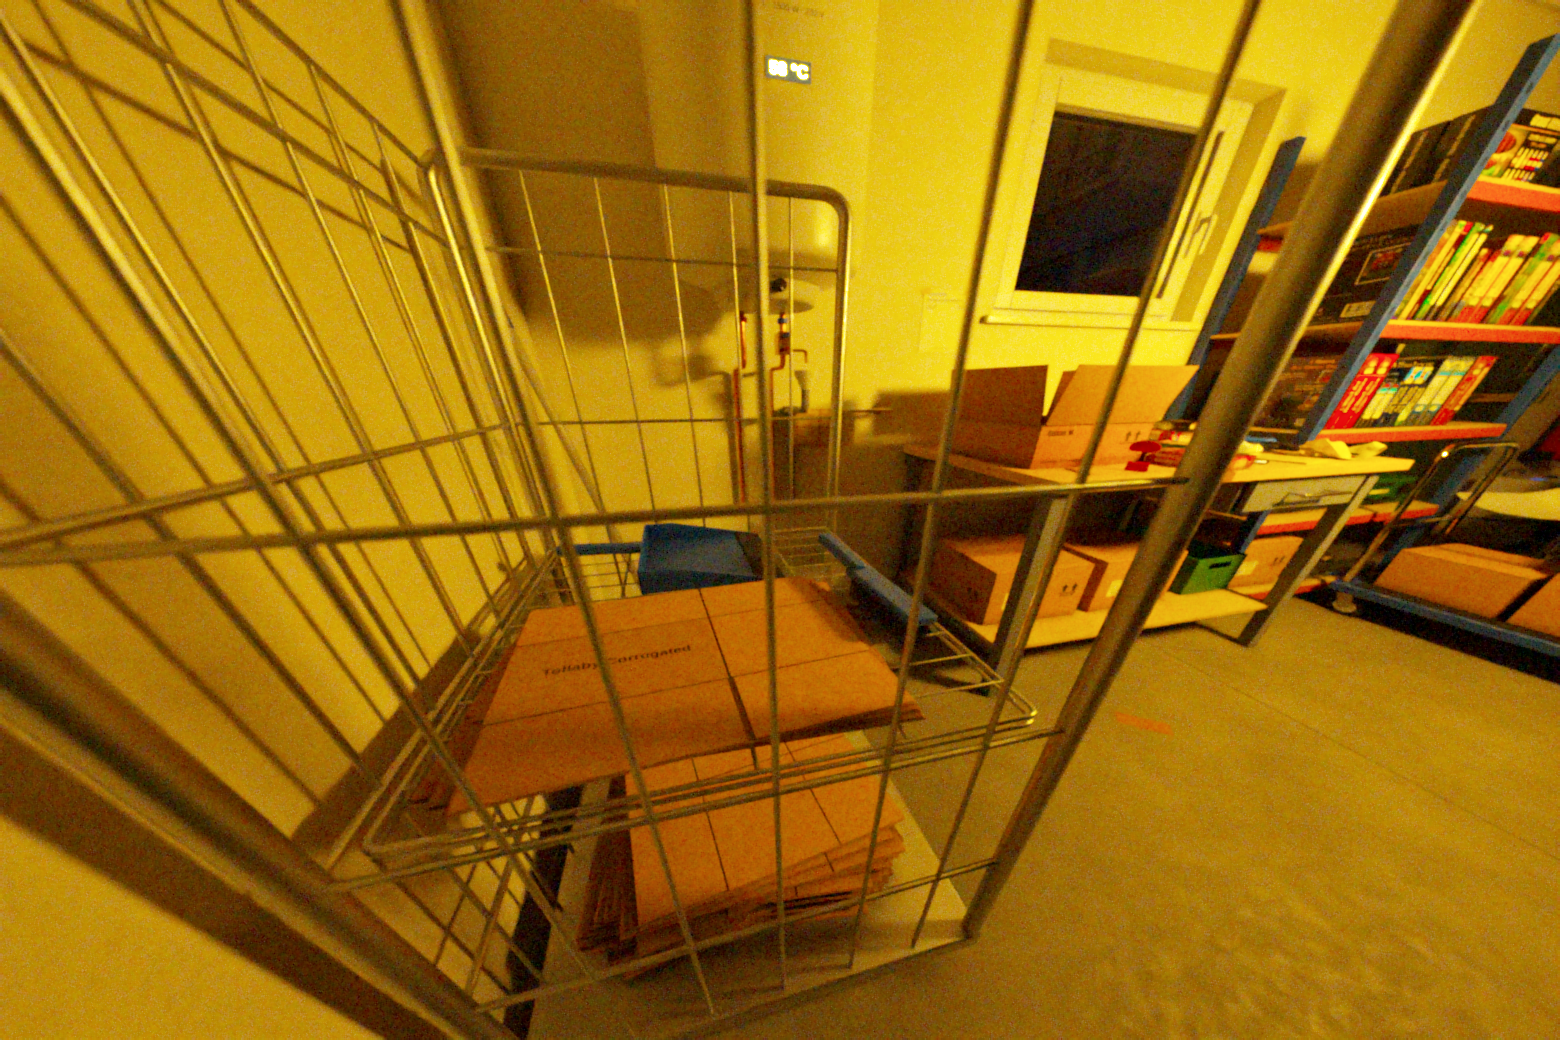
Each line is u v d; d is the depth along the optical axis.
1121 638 0.322
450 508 0.486
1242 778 0.996
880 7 0.947
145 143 0.283
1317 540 1.288
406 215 0.477
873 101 1.023
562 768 0.321
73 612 0.219
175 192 0.297
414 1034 0.398
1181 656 1.447
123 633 0.237
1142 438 1.080
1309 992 0.644
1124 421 1.026
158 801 0.197
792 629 0.505
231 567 0.298
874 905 0.639
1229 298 1.465
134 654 0.241
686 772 0.730
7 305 0.212
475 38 0.836
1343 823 0.893
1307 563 1.316
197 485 0.284
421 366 0.571
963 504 1.683
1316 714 1.189
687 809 0.312
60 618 0.215
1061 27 1.038
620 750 0.337
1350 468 1.086
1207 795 0.955
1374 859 0.825
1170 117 1.235
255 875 0.232
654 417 1.255
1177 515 0.273
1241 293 1.514
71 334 0.234
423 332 0.588
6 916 0.186
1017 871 0.806
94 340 0.243
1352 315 1.232
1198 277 1.485
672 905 0.543
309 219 0.414
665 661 0.447
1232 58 0.160
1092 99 1.168
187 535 0.275
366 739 0.392
